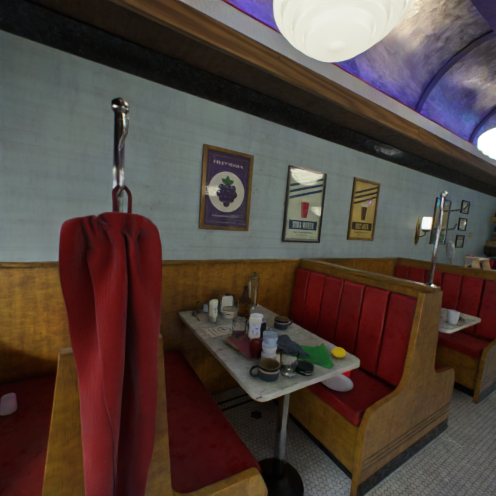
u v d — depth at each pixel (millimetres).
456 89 2641
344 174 2652
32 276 1422
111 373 539
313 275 2245
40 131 1376
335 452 1538
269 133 2120
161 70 1589
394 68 2198
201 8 1328
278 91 1824
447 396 1879
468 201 4266
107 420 546
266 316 1927
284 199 2288
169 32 1323
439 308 1615
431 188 3616
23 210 1381
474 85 2663
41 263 1424
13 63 1290
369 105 2085
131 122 1592
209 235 1959
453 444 1815
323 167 2485
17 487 894
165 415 744
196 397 1413
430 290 1529
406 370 1529
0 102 1283
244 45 1466
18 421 1167
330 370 1256
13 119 1316
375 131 2412
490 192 4650
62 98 1406
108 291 539
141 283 580
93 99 1478
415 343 1507
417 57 2206
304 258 2465
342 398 1497
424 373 1623
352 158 2684
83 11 1226
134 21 1265
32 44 1317
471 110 2946
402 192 3250
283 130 2188
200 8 1325
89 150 1499
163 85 1659
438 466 1632
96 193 1544
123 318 548
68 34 1332
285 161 2241
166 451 760
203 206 1881
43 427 1146
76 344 545
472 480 1554
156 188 1717
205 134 1843
